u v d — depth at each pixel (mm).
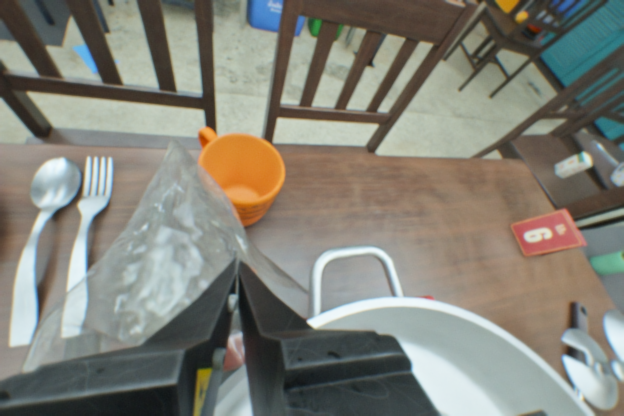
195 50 1448
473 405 177
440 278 348
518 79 2625
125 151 297
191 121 1230
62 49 1196
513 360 162
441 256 365
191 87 1322
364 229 347
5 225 233
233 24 1652
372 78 1848
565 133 1432
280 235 307
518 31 1710
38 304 216
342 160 391
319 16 461
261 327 69
